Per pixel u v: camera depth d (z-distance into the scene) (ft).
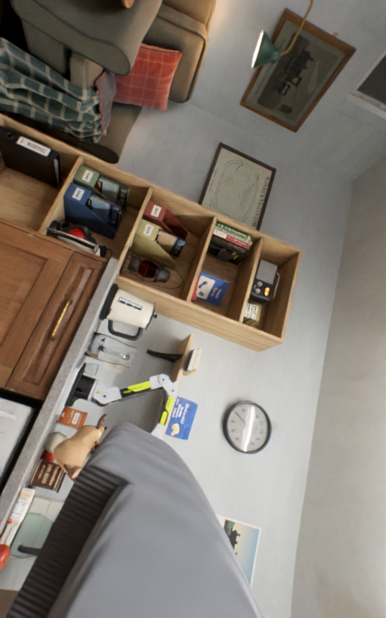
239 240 6.942
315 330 7.897
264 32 6.412
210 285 7.021
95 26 5.430
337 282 8.418
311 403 7.344
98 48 5.450
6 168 6.936
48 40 5.691
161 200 6.977
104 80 6.380
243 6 6.822
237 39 7.283
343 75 7.336
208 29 6.949
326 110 8.038
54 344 4.556
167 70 6.823
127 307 5.270
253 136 9.082
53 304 4.679
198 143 8.523
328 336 7.913
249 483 6.529
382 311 6.593
